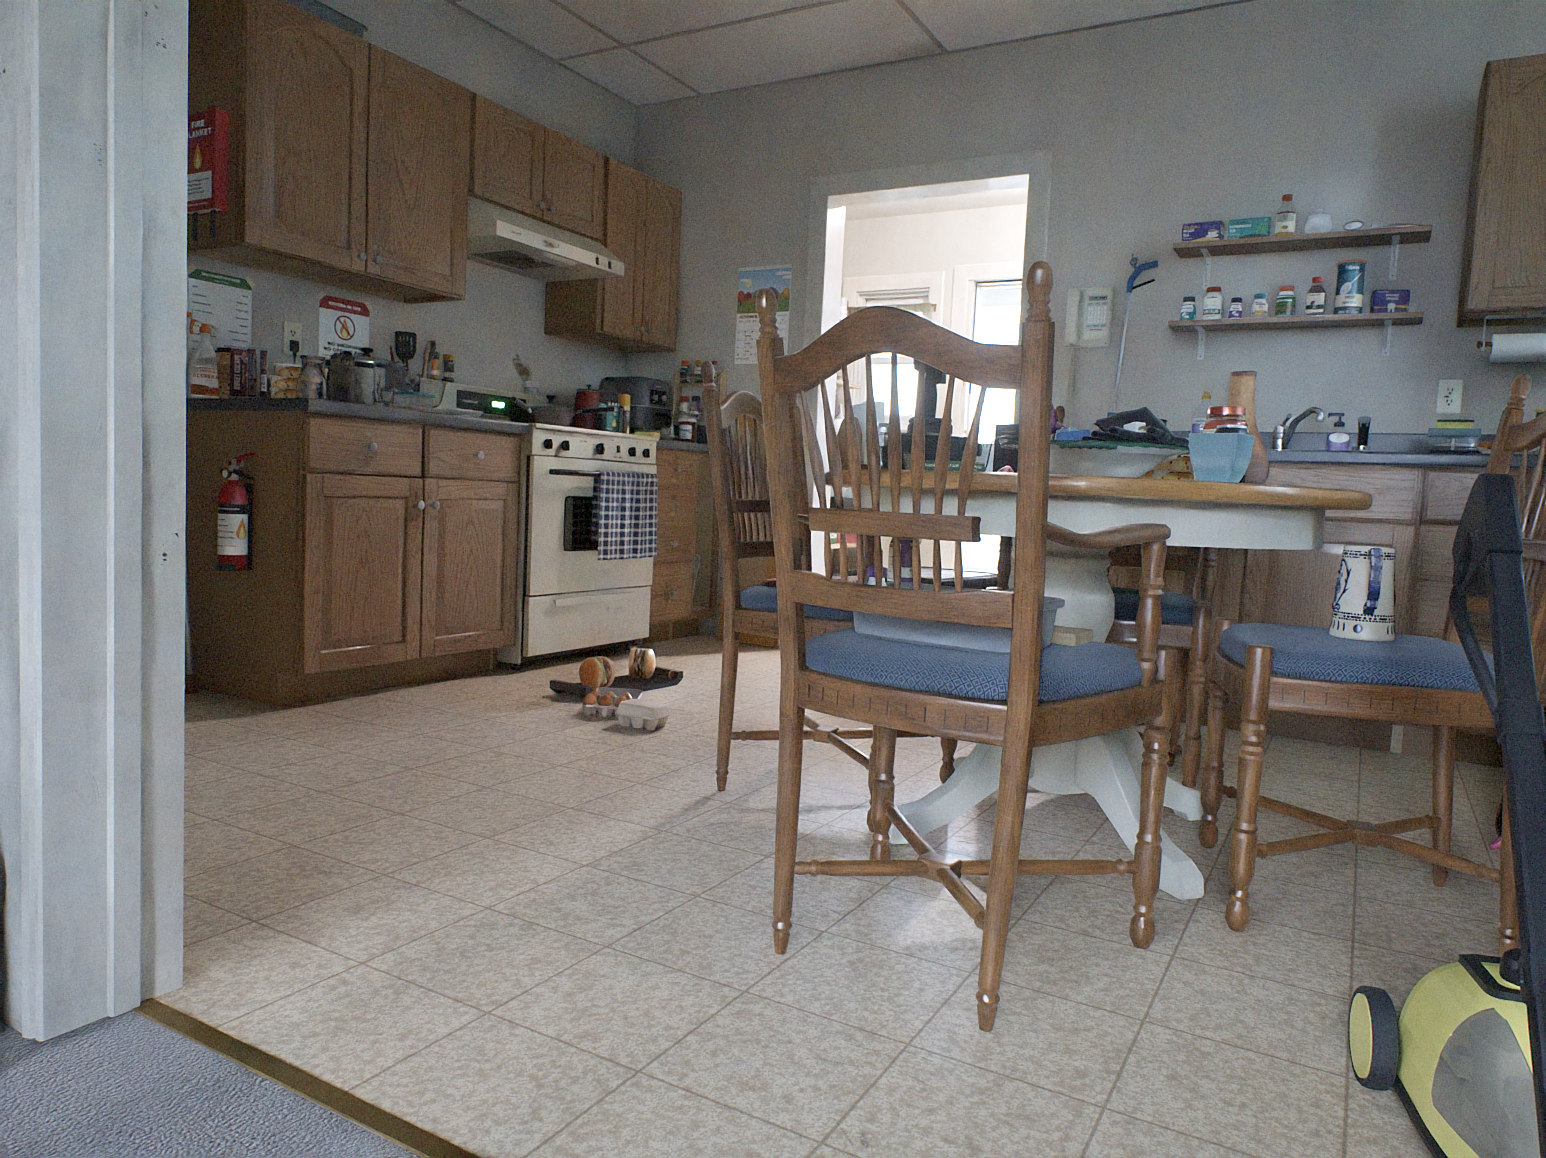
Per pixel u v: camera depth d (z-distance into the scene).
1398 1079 1.261
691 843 2.094
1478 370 3.502
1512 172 3.177
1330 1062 1.368
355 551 3.198
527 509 3.829
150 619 1.346
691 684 3.794
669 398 5.136
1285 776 2.864
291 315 3.631
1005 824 1.379
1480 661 1.288
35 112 1.190
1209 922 1.816
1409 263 3.587
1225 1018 1.473
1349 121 3.657
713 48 4.427
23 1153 1.066
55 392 1.228
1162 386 4.000
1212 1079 1.313
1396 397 3.622
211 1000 1.389
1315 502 1.764
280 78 3.185
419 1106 1.178
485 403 4.346
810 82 4.684
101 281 1.263
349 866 1.885
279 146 3.200
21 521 1.232
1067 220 4.150
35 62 1.186
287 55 3.199
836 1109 1.210
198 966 1.482
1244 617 3.320
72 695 1.271
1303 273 3.747
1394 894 1.996
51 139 1.204
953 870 1.619
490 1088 1.219
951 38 4.226
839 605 1.491
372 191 3.501
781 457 1.533
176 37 1.316
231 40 3.106
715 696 3.594
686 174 5.032
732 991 1.483
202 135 3.124
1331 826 1.973
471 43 4.230
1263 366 3.824
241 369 3.235
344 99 3.383
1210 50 3.868
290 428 3.045
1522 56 3.150
